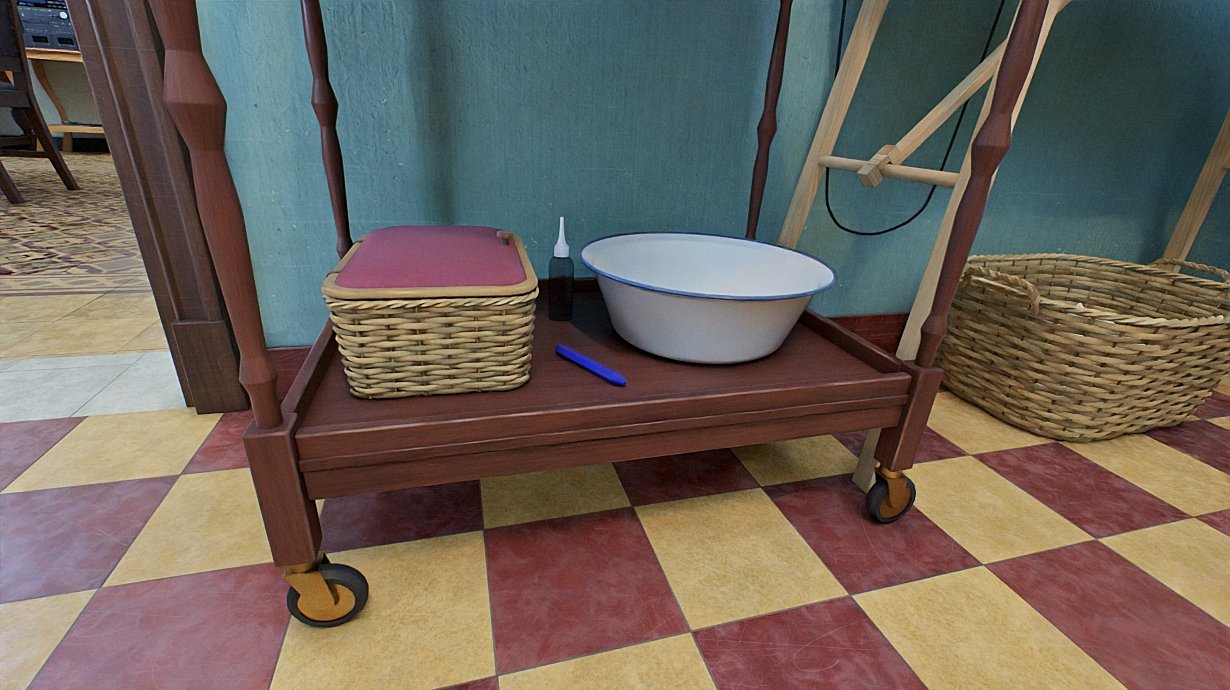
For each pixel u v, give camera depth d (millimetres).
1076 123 1172
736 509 731
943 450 897
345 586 518
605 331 766
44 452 762
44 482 705
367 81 782
